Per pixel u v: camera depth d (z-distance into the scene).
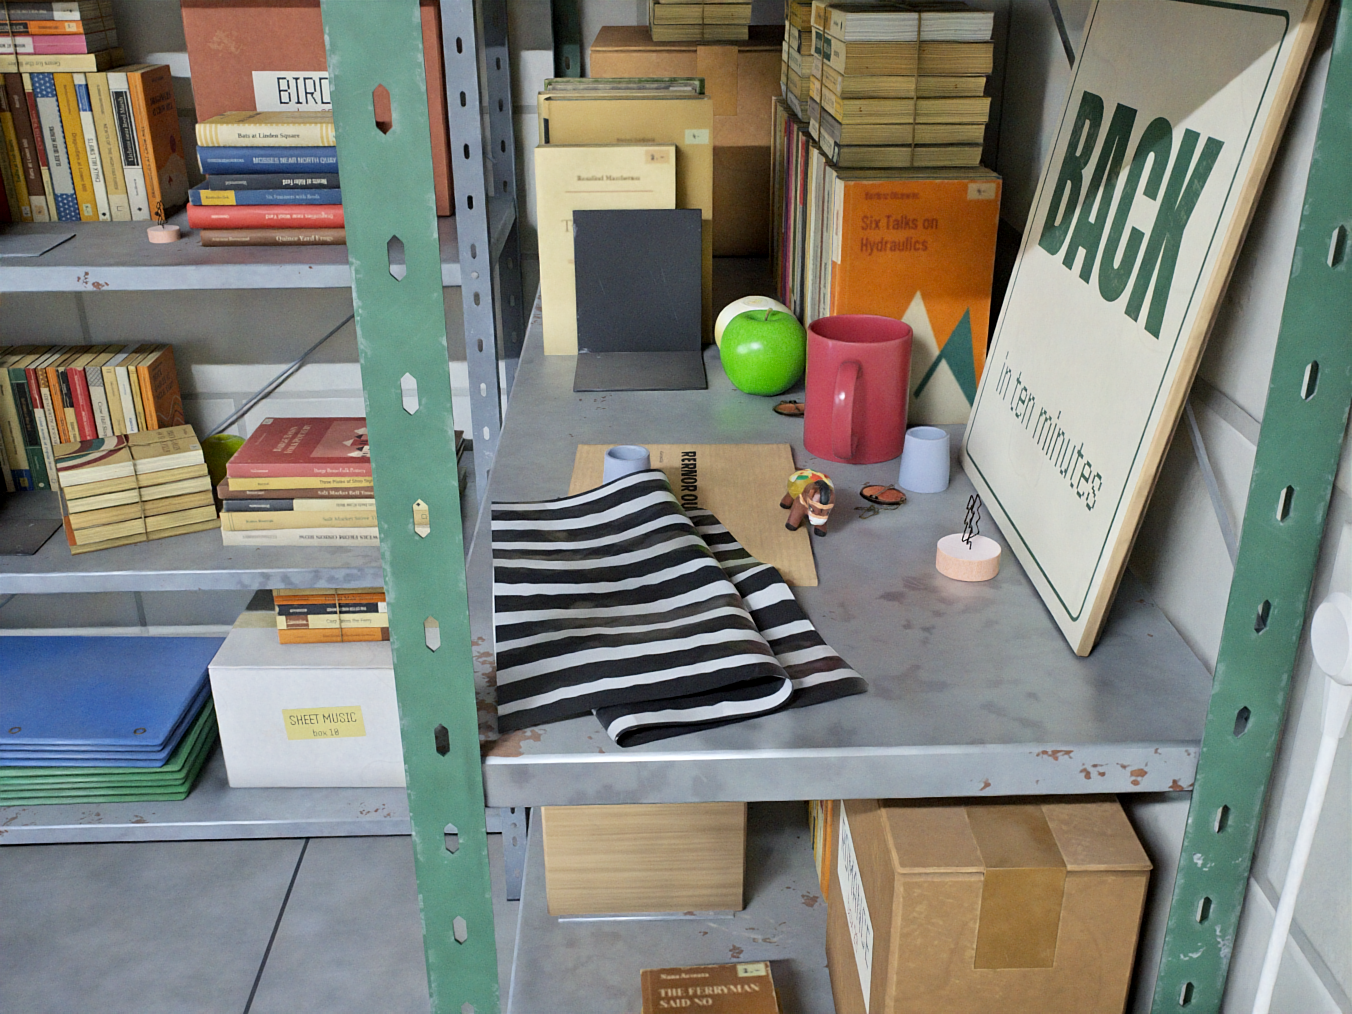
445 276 1.629
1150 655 0.745
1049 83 1.061
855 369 0.958
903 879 0.763
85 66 1.779
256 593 2.152
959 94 1.047
